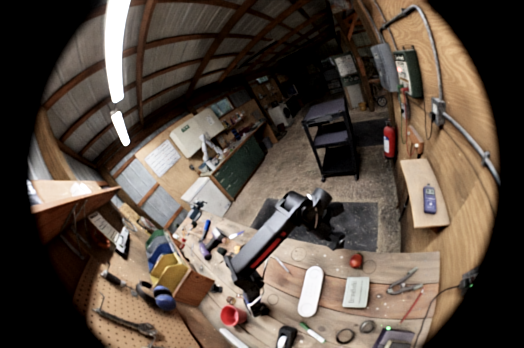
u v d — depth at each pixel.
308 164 2.638
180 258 0.641
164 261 0.582
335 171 1.848
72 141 0.528
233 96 3.929
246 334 0.335
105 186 1.279
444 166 0.263
